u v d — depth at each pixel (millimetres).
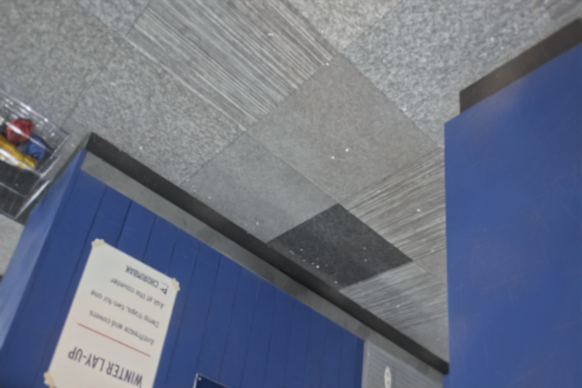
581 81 1281
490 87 1532
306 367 2416
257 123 1888
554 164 1244
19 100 2012
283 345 2365
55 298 1776
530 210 1244
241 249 2369
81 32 1705
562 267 1123
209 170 2146
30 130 2099
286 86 1731
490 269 1262
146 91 1860
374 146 1878
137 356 1902
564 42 1386
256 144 1975
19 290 1793
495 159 1392
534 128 1334
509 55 1506
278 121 1862
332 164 1990
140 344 1923
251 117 1870
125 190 2072
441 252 2315
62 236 1855
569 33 1385
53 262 1808
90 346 1803
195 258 2193
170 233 2150
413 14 1457
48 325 1736
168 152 2101
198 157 2093
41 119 2077
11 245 2974
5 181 2299
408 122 1763
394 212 2153
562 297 1096
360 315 2803
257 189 2190
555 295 1110
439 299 2633
